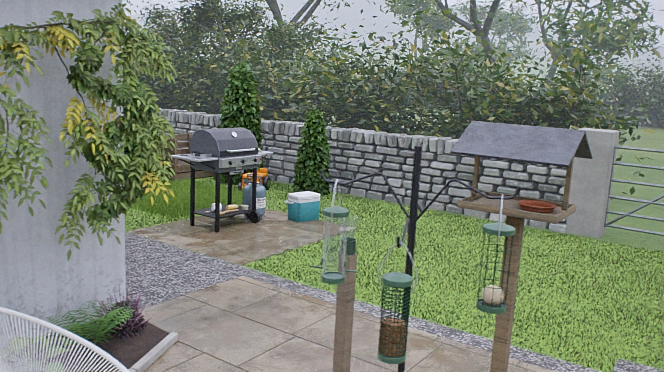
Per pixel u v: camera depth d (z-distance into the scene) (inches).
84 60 137.19
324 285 205.63
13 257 142.86
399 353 57.13
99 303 154.68
